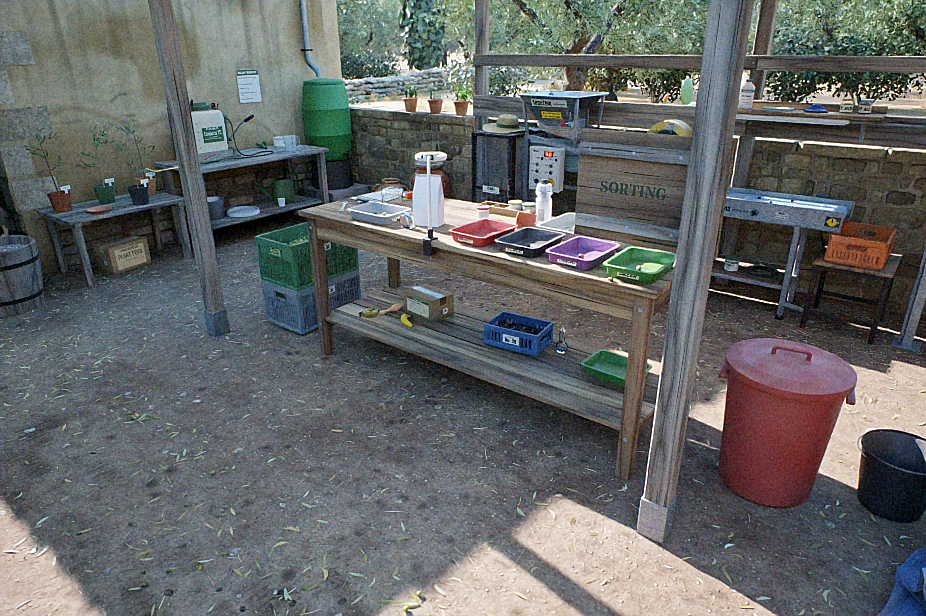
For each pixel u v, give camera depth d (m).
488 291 4.597
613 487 2.565
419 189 3.007
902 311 4.130
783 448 2.314
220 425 3.013
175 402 3.209
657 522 2.250
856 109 3.784
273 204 6.217
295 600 2.058
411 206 3.426
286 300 3.898
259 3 5.936
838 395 2.188
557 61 4.902
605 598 2.054
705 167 1.760
